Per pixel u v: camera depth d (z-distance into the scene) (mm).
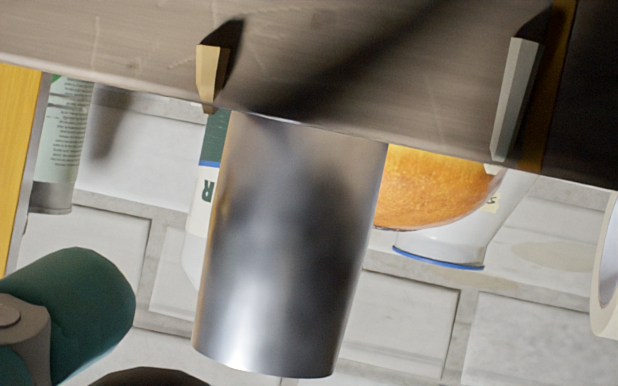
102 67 200
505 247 923
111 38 200
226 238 241
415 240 771
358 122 199
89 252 232
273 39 199
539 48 195
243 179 239
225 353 241
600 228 919
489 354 928
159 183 930
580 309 925
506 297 926
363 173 240
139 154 929
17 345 208
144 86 201
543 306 924
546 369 926
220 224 243
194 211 809
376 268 929
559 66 197
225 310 241
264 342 239
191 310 936
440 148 199
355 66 198
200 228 802
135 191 931
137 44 200
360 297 929
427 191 452
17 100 398
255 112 200
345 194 238
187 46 199
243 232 238
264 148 237
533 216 920
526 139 198
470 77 198
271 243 236
